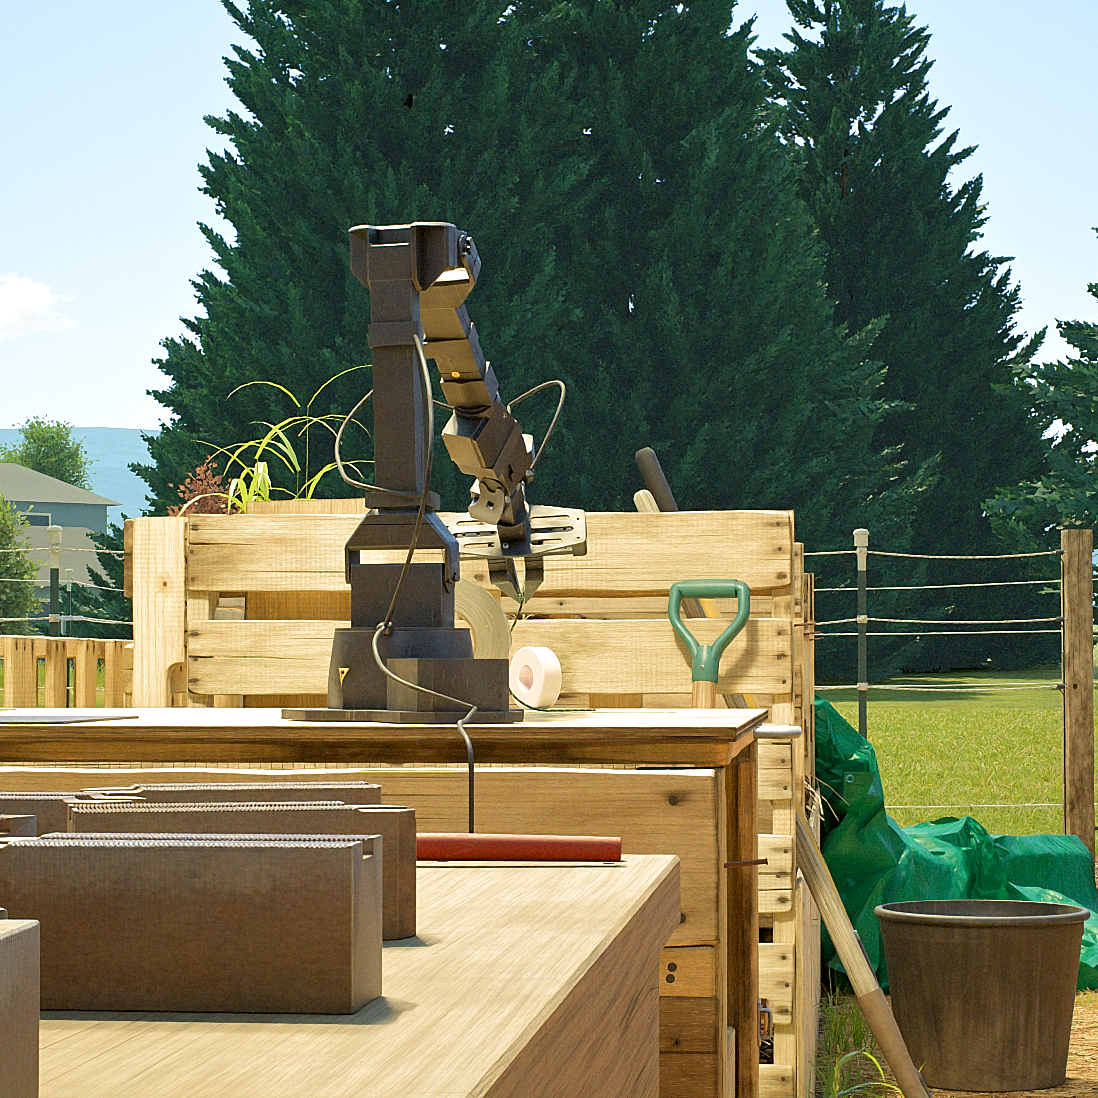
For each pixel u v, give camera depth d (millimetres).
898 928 6397
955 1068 6320
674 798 2213
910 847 8893
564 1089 866
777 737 2660
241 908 813
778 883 4556
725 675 4579
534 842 1410
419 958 966
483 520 2834
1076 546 12091
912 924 6357
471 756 2206
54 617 11680
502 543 2871
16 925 556
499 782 2229
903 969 6398
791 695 4581
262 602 4748
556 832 2222
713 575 4587
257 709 3193
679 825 2212
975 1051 6301
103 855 818
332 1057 720
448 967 937
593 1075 1081
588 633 4605
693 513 4595
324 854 811
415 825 1047
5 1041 539
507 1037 759
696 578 4590
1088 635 12079
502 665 2367
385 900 1028
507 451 2756
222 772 2253
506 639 2830
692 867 2210
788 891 4553
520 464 2787
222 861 814
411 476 2519
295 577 4661
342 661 2493
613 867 1406
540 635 4614
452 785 2233
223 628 4671
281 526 4667
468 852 1408
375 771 2240
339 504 4750
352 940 809
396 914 1029
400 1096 655
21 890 821
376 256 2522
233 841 829
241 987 812
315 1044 745
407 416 2518
